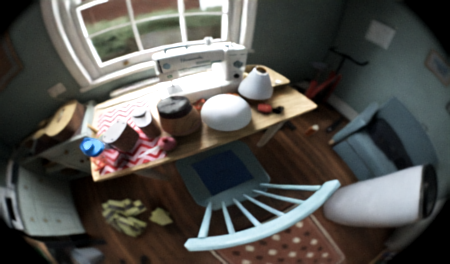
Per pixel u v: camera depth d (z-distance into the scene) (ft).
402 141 2.099
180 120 1.319
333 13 1.969
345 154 3.291
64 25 0.653
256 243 2.045
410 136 1.728
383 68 2.259
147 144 1.555
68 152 1.765
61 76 1.470
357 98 4.115
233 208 2.869
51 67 1.146
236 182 2.085
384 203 0.813
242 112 1.412
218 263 1.549
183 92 1.822
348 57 2.678
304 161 3.724
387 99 2.724
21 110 1.095
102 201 2.653
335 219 1.839
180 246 1.976
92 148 0.922
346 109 4.865
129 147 1.399
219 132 1.696
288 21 2.342
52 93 1.524
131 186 3.159
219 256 1.754
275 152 3.984
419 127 1.309
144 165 1.378
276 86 2.140
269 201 2.958
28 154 1.140
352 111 4.592
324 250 1.349
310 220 2.357
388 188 0.972
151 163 1.400
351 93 4.294
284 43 3.156
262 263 1.445
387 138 2.113
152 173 2.423
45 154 1.377
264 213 2.720
